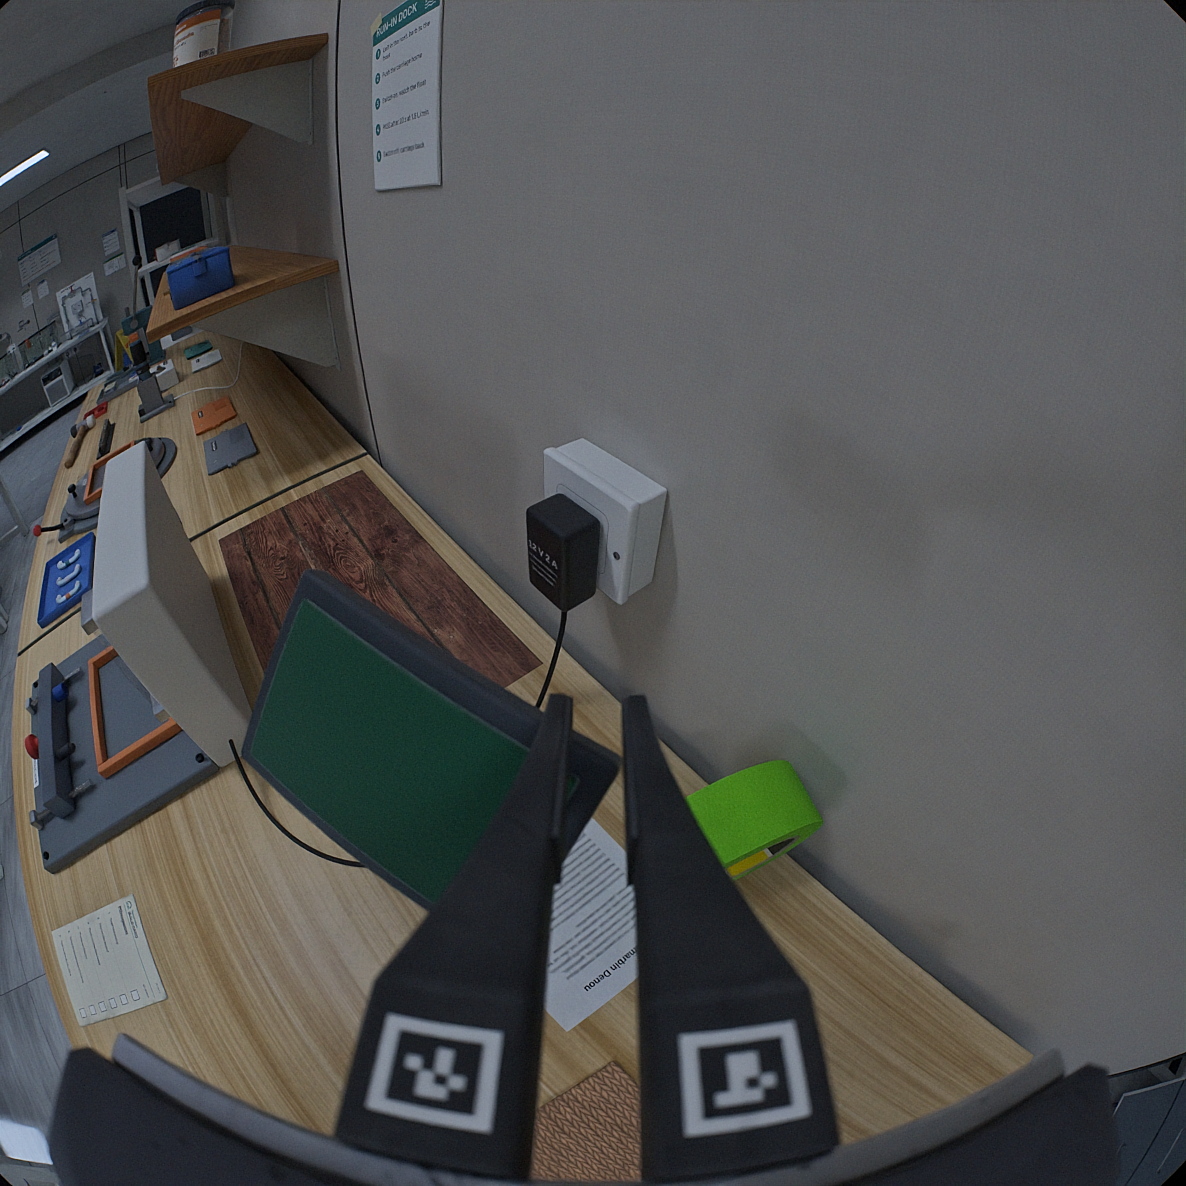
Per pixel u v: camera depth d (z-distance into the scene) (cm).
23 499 230.1
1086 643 14.7
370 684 11.2
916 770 25.3
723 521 29.5
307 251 65.0
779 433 23.7
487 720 10.8
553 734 9.3
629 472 32.8
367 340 59.7
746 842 26.7
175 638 29.7
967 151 9.8
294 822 36.5
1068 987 17.1
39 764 29.4
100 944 23.2
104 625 24.6
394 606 53.6
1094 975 15.1
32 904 22.3
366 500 66.4
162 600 28.1
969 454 16.6
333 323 68.1
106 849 30.1
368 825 11.0
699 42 13.7
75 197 224.5
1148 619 11.7
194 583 43.3
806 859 37.8
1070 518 13.8
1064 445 12.9
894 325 16.5
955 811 23.7
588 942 32.0
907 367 17.0
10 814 90.0
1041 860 18.9
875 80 10.3
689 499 30.9
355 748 11.2
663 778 8.1
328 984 27.5
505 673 48.5
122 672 42.5
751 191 17.6
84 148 168.0
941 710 22.5
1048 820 18.2
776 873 35.7
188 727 33.8
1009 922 21.7
